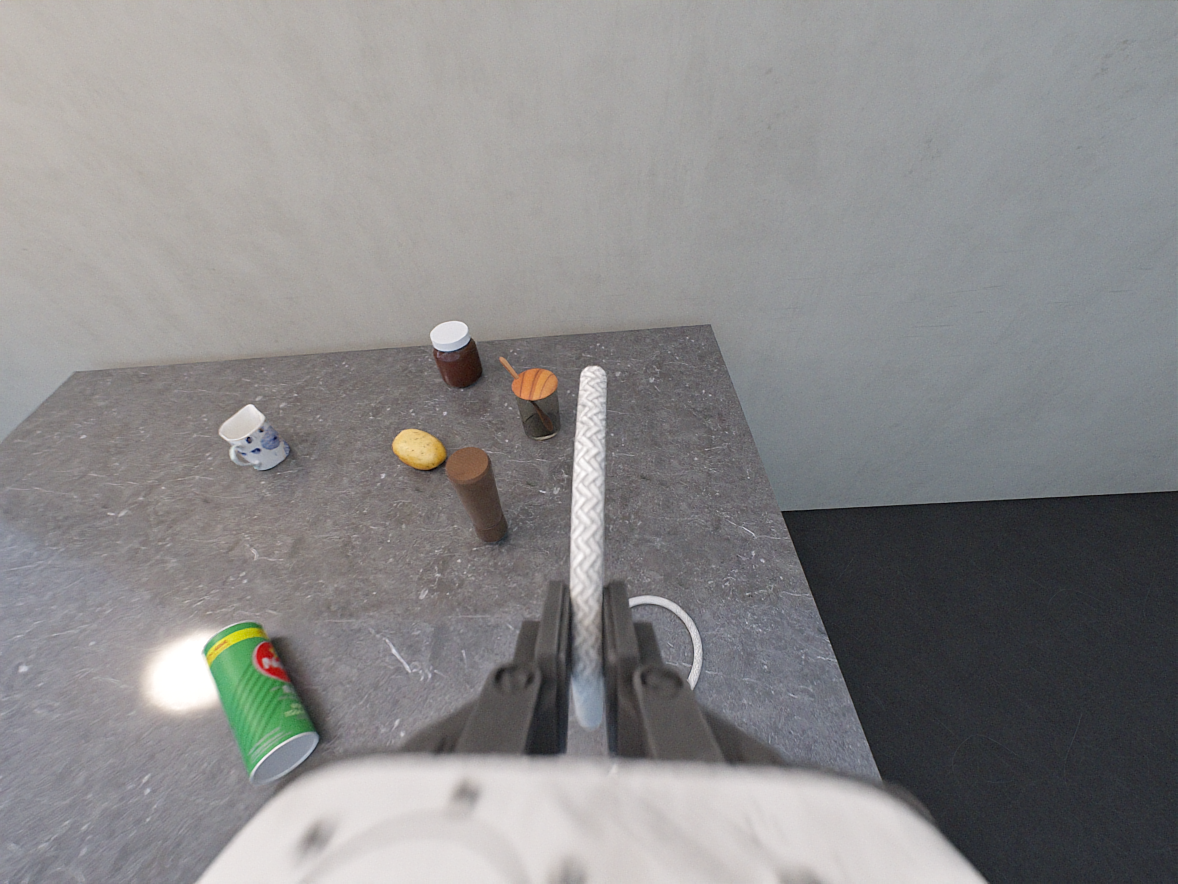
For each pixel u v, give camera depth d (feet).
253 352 3.554
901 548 5.027
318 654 1.942
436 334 2.780
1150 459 4.684
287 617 2.062
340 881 0.170
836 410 4.097
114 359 3.598
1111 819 3.489
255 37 2.137
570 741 1.657
